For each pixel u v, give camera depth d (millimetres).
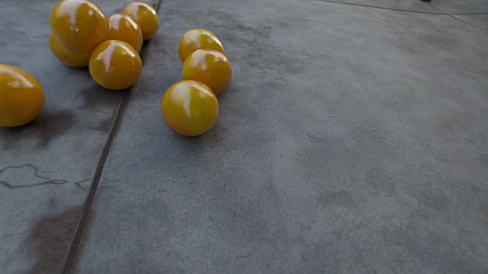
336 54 692
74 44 417
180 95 363
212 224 315
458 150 470
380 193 379
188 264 280
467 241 339
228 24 747
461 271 310
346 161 417
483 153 472
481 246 338
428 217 358
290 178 379
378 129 485
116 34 496
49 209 303
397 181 399
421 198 381
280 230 320
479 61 775
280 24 794
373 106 538
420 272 302
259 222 324
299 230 323
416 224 348
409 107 552
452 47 839
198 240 299
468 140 495
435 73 688
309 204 352
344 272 293
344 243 318
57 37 412
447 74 692
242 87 531
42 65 503
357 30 839
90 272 262
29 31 588
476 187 410
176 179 355
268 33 736
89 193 326
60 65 511
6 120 351
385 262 306
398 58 725
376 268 300
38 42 561
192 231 306
